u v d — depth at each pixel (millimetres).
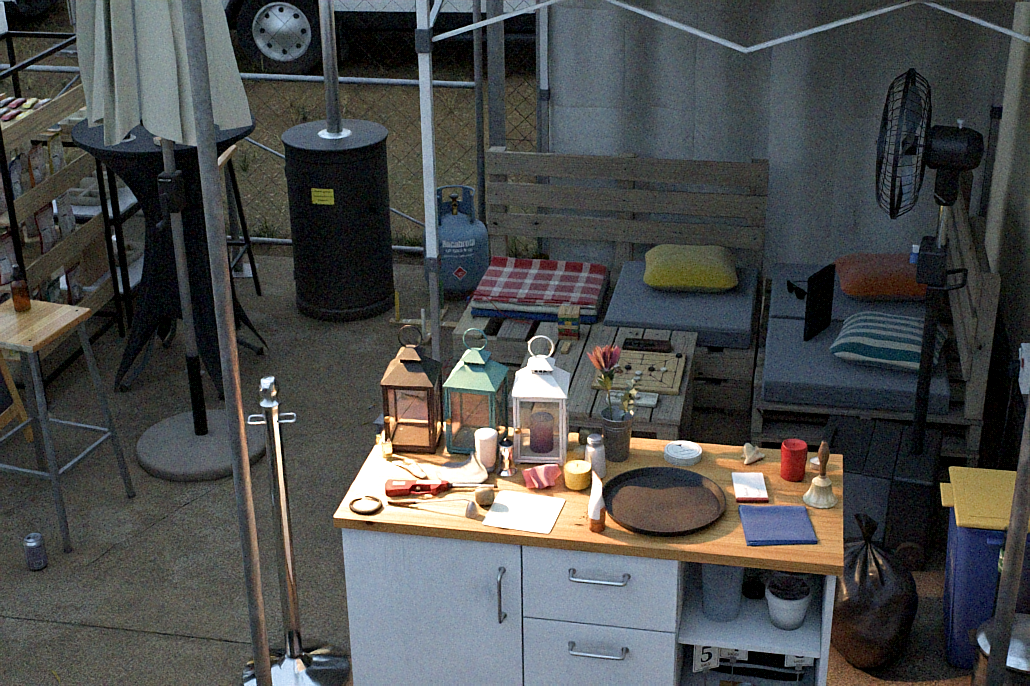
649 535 3379
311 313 6679
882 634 4234
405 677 3650
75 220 6431
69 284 6275
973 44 5916
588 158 6217
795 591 3481
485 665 3585
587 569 3408
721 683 3672
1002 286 5981
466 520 3452
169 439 5522
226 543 4993
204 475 5362
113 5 4689
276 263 7308
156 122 4837
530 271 6238
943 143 4363
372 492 3575
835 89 6073
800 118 6115
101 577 4818
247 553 3714
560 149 6420
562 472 3649
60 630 4557
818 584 3663
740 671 3737
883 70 6037
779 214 6331
